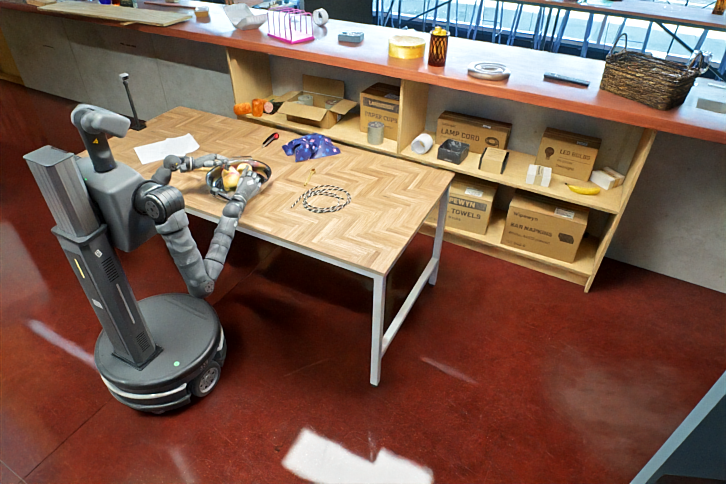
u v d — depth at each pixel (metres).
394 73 2.347
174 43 3.640
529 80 2.206
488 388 2.111
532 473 1.802
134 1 3.343
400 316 2.164
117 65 4.134
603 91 2.111
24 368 2.149
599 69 2.371
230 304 2.506
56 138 4.086
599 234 2.804
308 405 2.031
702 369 2.200
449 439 1.914
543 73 2.295
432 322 2.425
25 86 5.140
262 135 2.500
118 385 1.816
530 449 1.881
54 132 4.184
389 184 2.113
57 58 4.528
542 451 1.874
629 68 1.980
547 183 2.429
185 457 1.834
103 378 1.912
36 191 3.383
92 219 1.473
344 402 2.045
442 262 2.808
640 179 2.509
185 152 2.332
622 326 2.416
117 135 1.439
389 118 2.784
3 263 2.740
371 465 1.823
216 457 1.837
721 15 3.707
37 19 4.338
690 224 2.507
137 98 4.256
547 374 2.174
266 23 3.024
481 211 2.719
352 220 1.886
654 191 2.507
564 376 2.166
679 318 2.465
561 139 2.452
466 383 2.131
